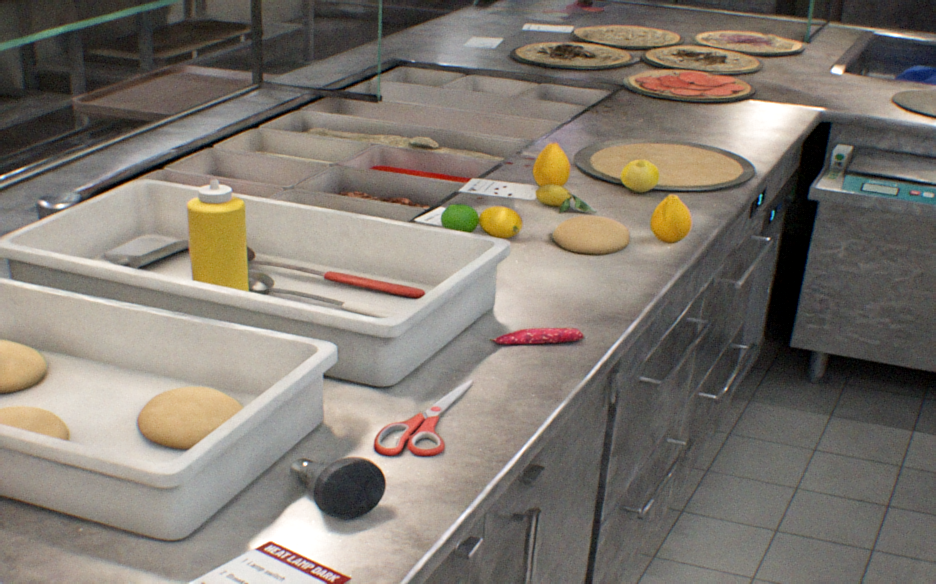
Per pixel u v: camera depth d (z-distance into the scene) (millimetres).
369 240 1911
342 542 1316
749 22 3913
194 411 1460
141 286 1687
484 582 1586
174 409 1461
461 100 3083
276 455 1450
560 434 1717
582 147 2617
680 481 2649
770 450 3102
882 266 3132
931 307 3136
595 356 1735
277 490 1404
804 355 3595
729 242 2452
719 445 3119
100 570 1252
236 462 1366
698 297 2295
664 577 2610
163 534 1295
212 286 1651
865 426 3222
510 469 1469
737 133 2754
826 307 3241
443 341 1735
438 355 1724
